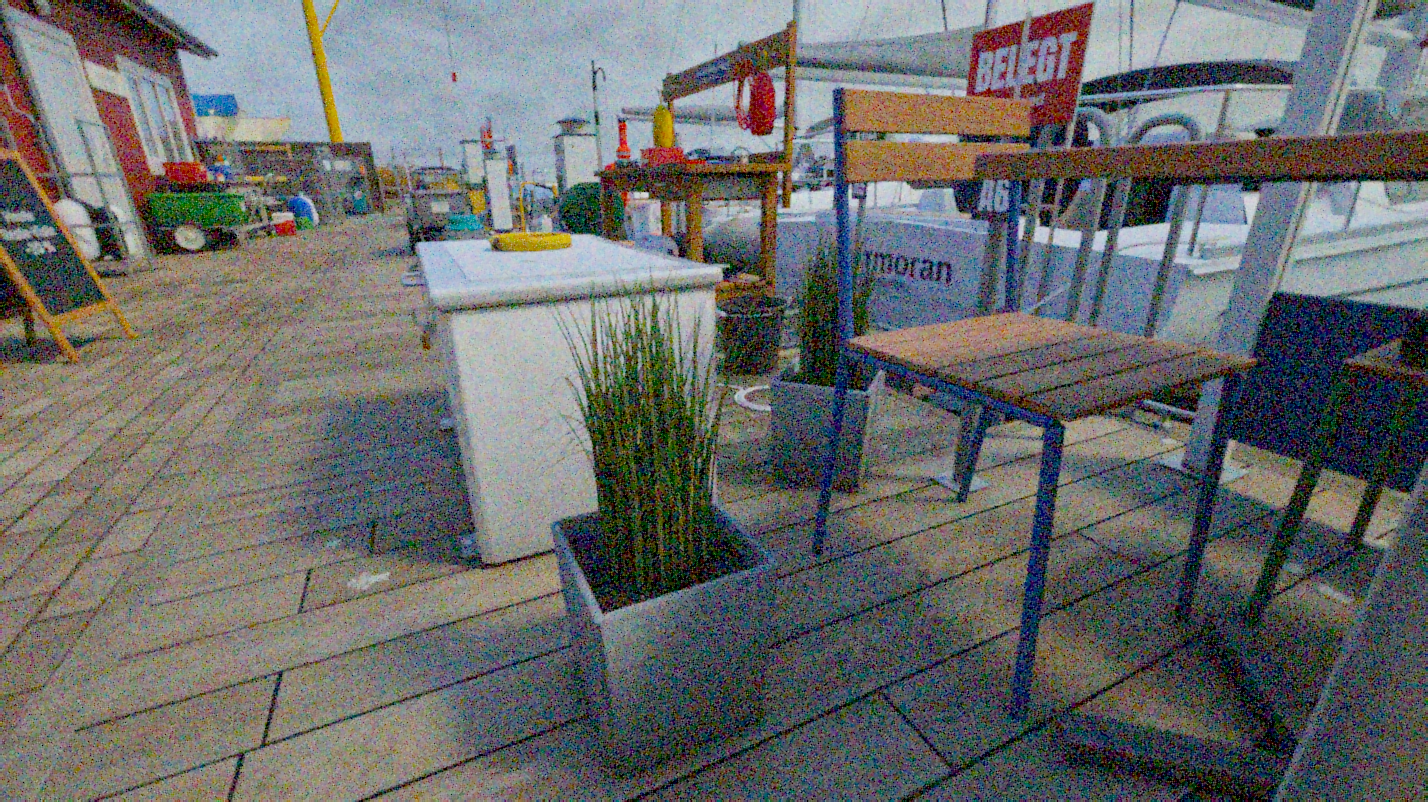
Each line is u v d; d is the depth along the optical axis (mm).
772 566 746
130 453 1733
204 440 1810
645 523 730
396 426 1891
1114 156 482
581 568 796
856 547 1234
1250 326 1371
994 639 986
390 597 1105
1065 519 1325
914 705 861
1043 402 720
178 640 1007
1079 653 951
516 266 1214
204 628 1034
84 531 1338
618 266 1192
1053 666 926
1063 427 707
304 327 3252
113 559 1234
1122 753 741
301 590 1129
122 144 6709
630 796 741
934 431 1792
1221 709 848
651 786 752
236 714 864
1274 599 1065
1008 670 920
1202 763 722
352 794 748
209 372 2480
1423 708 67
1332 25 1176
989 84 1237
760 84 2700
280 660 961
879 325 2853
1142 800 726
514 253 1444
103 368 2561
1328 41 1184
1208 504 951
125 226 5381
